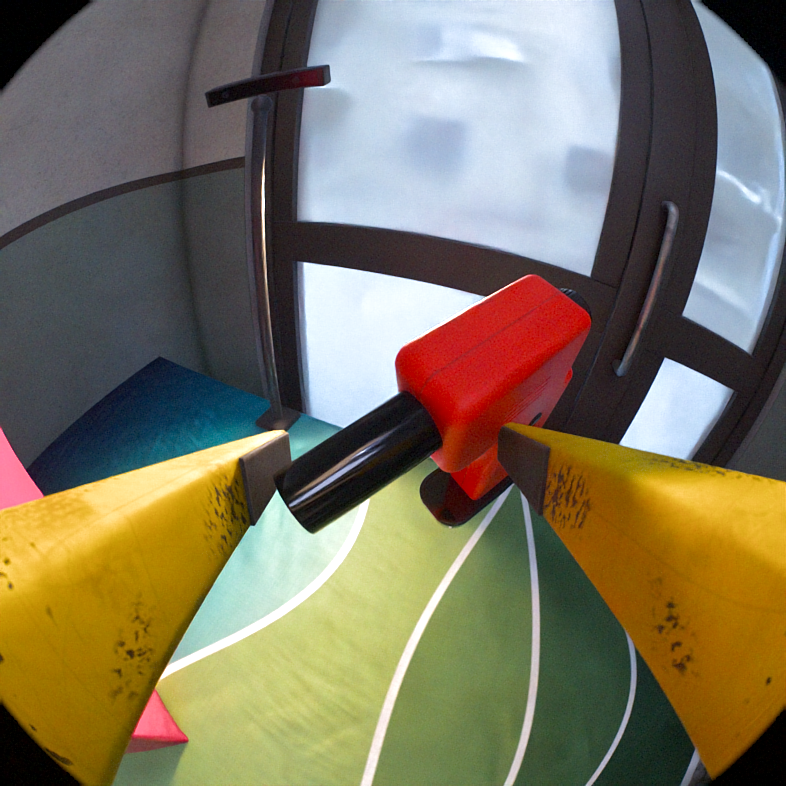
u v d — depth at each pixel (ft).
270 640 0.964
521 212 1.804
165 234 2.363
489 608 1.148
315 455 0.264
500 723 0.734
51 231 1.212
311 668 0.902
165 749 0.418
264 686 0.805
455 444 0.278
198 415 1.886
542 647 0.988
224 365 3.372
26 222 0.934
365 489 0.262
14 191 0.670
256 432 1.834
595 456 0.176
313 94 1.695
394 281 2.396
